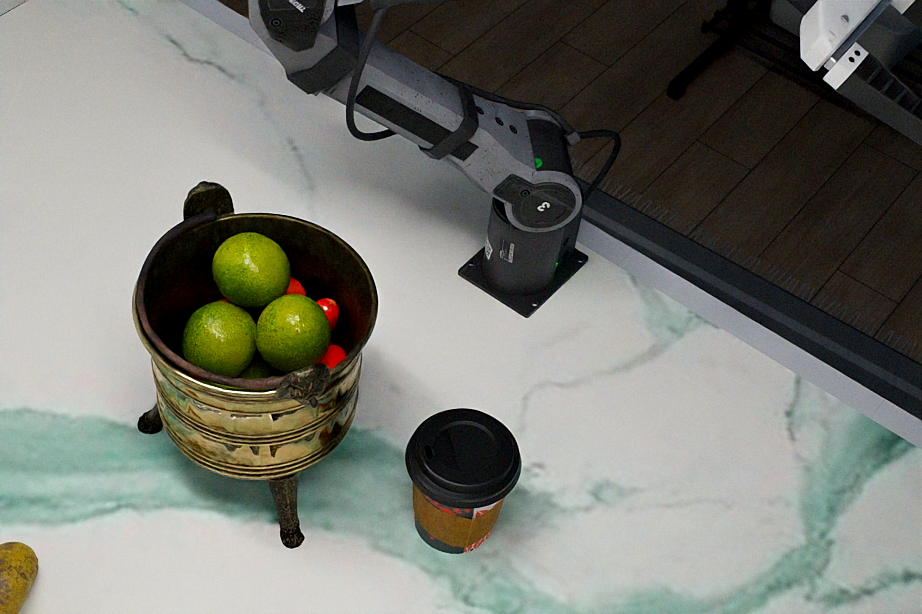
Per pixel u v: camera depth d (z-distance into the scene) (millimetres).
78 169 1306
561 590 1064
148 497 1085
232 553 1060
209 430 995
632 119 2822
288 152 1345
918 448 1182
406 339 1209
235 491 1096
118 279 1225
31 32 1425
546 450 1147
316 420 1003
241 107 1381
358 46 1035
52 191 1285
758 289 2543
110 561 1047
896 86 978
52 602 1021
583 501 1118
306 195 1310
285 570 1055
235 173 1321
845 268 2605
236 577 1048
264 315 1015
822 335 2485
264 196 1305
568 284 1267
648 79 2908
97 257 1239
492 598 1055
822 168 2778
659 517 1115
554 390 1188
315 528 1081
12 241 1242
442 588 1057
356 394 1070
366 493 1105
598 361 1212
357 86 1014
